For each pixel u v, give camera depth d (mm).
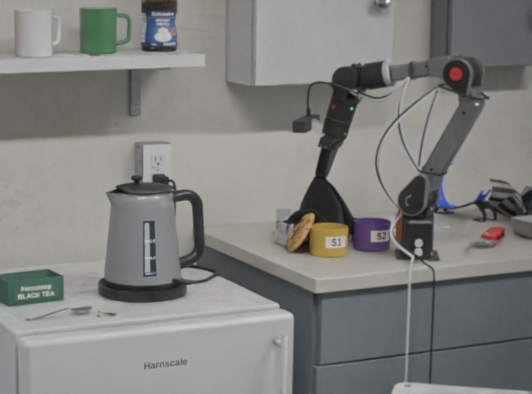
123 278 2871
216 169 3371
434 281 2914
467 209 3604
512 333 3073
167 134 3307
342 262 2994
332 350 2900
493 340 3056
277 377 2803
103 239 3289
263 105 3391
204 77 3319
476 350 3043
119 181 3280
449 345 3013
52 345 2606
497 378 3078
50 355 2607
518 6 3516
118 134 3260
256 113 3387
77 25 3178
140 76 3249
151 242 2857
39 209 3216
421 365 2993
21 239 3211
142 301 2856
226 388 2762
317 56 3251
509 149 3691
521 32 3533
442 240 3220
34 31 2968
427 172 2976
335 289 2863
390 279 2911
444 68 2923
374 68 3025
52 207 3227
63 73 3184
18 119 3161
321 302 2873
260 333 2771
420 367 2993
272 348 2787
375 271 2910
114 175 3273
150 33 3122
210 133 3349
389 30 3314
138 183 2896
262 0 3174
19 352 2618
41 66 2948
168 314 2769
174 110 3304
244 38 3232
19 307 2822
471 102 2924
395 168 3564
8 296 2823
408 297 2905
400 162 3567
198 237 2964
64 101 3196
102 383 2657
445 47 3479
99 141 3245
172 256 2888
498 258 3032
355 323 2911
